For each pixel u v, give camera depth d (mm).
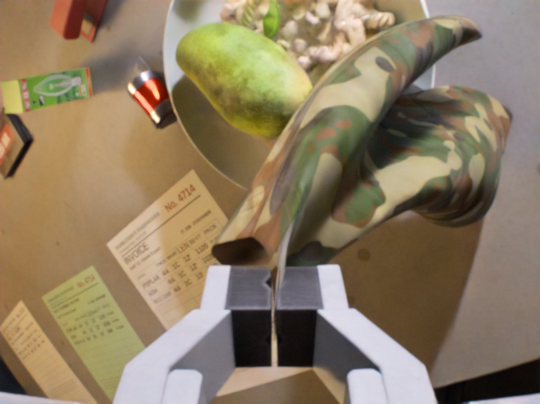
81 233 647
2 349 992
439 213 239
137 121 519
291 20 359
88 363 783
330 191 121
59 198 644
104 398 809
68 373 844
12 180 695
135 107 513
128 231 592
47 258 721
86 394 841
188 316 86
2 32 587
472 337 417
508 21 311
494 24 317
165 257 575
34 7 538
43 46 554
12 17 566
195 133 431
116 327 690
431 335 437
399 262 427
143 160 535
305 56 366
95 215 615
